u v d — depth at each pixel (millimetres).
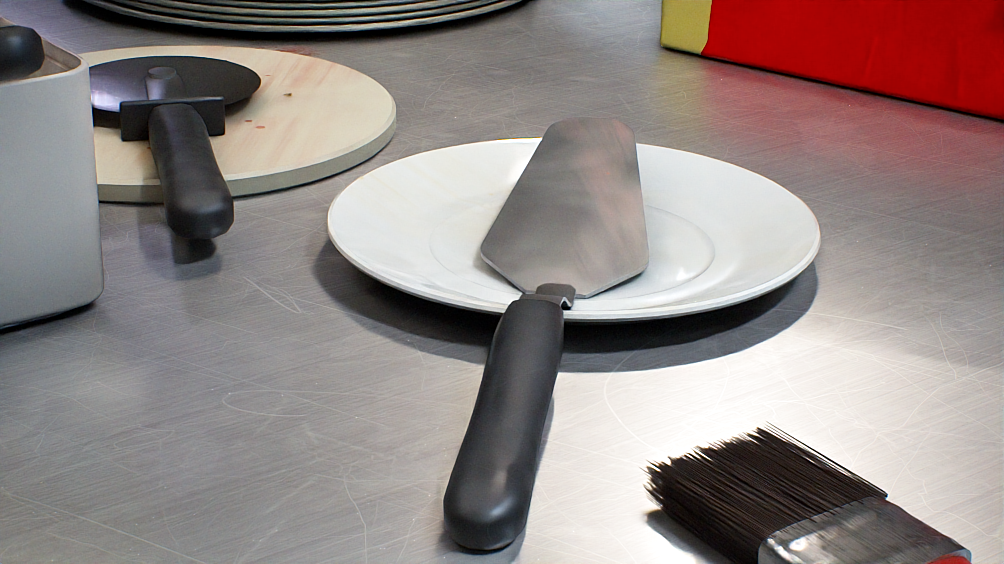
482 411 611
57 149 696
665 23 1096
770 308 750
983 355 712
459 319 734
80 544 571
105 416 651
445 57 1081
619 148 833
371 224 793
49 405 658
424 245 789
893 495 610
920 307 754
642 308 718
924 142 952
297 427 646
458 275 762
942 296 765
